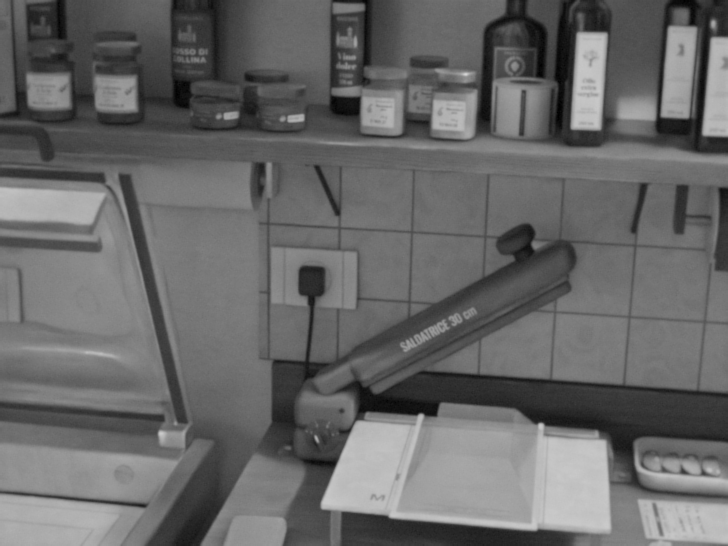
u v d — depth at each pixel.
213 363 1.902
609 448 1.705
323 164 1.515
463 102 1.510
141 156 1.667
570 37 1.485
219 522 1.589
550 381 1.819
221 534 1.559
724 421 1.783
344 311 1.835
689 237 1.731
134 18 1.778
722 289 1.743
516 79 1.587
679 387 1.790
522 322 1.799
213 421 1.928
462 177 1.756
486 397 1.827
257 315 1.871
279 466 1.746
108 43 1.594
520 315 1.681
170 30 1.775
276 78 1.656
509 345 1.811
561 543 1.555
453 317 1.673
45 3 1.701
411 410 1.850
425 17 1.717
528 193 1.748
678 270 1.745
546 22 1.694
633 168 1.460
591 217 1.744
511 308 1.677
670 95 1.589
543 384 1.810
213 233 1.846
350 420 1.727
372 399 1.855
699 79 1.480
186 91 1.698
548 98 1.545
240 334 1.883
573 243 1.757
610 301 1.772
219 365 1.901
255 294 1.862
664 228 1.733
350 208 1.793
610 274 1.761
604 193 1.732
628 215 1.735
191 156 1.537
